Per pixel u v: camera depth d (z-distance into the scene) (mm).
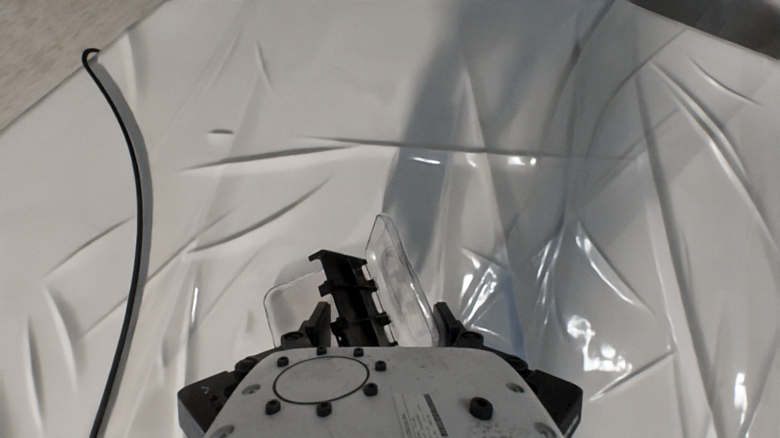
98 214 279
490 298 274
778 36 626
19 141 287
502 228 295
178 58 341
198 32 355
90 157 295
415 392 93
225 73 343
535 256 290
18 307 249
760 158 346
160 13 349
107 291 257
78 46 577
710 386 258
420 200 303
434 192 307
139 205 279
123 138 305
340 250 280
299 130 323
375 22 384
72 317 248
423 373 104
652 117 357
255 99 333
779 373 264
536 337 263
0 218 268
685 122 358
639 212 312
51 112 299
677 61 386
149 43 338
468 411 85
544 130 341
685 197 322
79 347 241
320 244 281
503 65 372
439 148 324
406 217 296
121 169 295
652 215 311
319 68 353
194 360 243
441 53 373
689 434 246
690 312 279
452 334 161
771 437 247
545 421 86
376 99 343
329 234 285
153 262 267
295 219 288
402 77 356
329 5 390
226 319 255
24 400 227
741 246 306
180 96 327
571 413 113
